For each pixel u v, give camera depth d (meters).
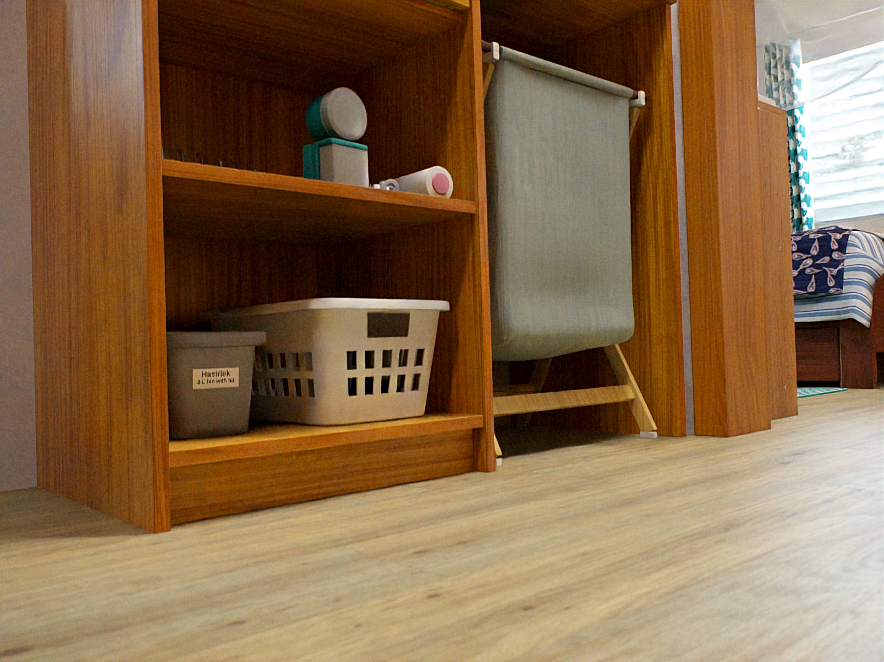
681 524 0.796
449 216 1.179
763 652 0.467
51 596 0.622
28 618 0.571
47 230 1.105
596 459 1.254
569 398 1.401
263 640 0.512
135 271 0.859
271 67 1.341
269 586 0.630
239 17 1.137
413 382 1.209
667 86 1.514
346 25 1.177
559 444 1.454
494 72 1.260
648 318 1.552
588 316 1.396
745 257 1.542
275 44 1.241
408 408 1.139
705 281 1.503
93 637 0.528
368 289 1.368
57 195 1.068
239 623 0.546
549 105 1.331
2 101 1.149
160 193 0.844
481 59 1.175
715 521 0.805
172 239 1.306
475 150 1.164
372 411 1.093
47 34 1.093
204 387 0.958
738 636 0.493
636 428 1.577
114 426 0.914
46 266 1.111
